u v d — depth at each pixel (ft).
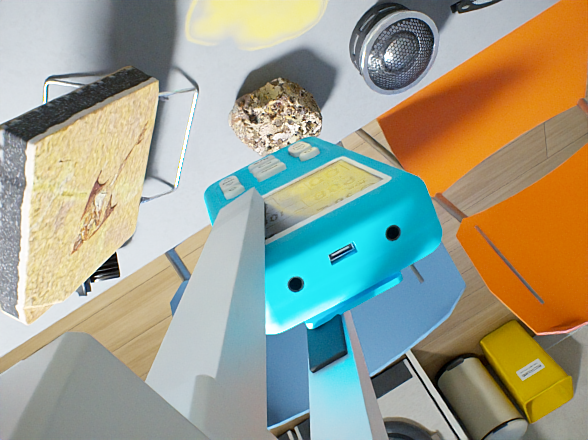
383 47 1.523
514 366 8.188
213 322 0.324
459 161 3.521
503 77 3.252
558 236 3.178
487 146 3.526
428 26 1.523
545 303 2.991
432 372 8.791
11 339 1.836
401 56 1.546
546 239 3.189
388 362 2.359
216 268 0.404
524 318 2.958
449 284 2.347
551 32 3.131
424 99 3.096
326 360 0.507
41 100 1.375
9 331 1.811
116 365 0.165
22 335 1.843
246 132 1.519
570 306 2.955
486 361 9.297
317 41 1.557
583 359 8.882
